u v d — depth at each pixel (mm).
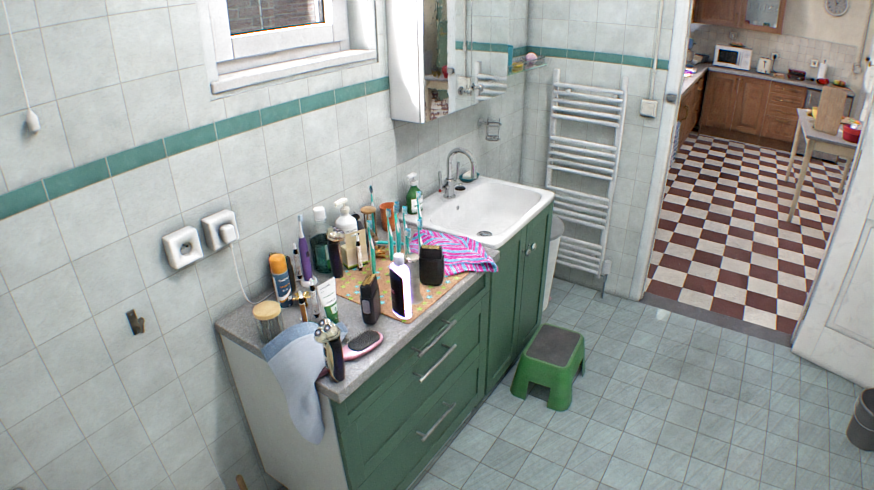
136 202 1109
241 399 1547
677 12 2158
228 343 1414
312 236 1657
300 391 1199
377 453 1440
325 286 1322
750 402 2147
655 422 2091
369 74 1679
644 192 2620
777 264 3259
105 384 1136
